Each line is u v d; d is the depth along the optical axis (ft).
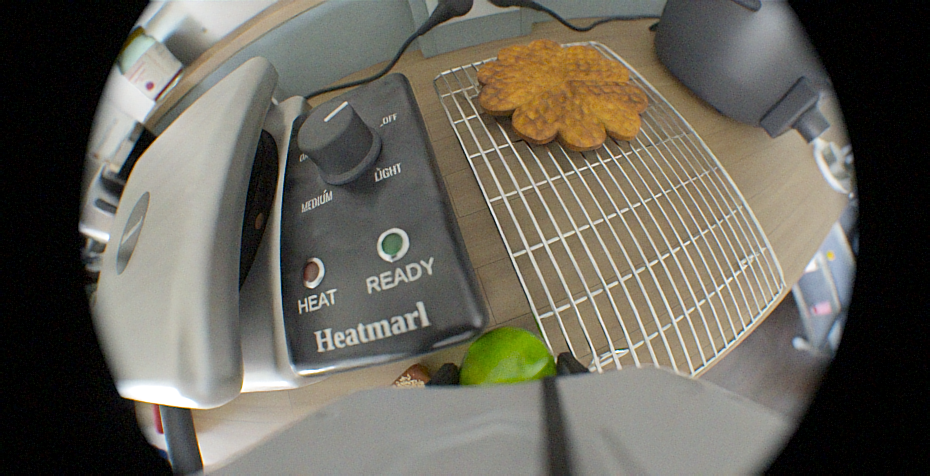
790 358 1.978
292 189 0.426
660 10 0.944
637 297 0.485
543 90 0.634
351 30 0.781
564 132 0.557
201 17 0.546
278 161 0.504
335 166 0.377
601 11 0.952
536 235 0.575
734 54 0.428
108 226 0.433
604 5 0.918
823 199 0.450
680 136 0.582
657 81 0.751
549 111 0.585
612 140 0.593
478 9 0.763
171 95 0.565
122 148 0.394
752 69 0.409
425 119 0.769
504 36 0.923
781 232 0.459
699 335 0.421
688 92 0.718
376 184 0.399
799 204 0.473
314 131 0.347
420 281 0.327
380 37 0.858
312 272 0.338
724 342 0.358
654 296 0.479
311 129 0.351
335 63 0.885
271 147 0.520
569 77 0.642
